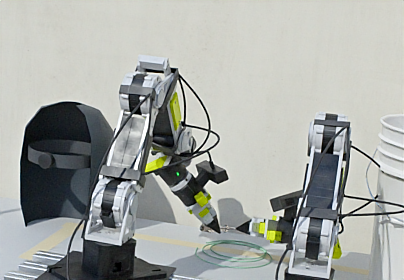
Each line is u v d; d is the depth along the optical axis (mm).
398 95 2543
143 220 2717
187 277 2177
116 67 2713
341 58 2559
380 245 2274
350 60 2554
